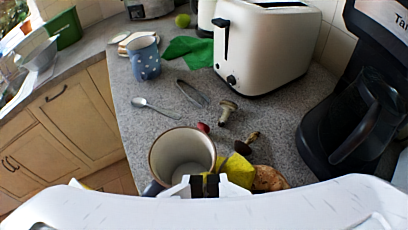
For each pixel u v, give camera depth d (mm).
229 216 59
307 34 289
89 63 598
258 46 266
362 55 213
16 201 748
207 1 465
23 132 580
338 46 367
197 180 112
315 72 428
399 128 172
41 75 566
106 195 73
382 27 78
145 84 426
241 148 265
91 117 824
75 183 380
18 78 682
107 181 1162
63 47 714
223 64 365
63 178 965
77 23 700
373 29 90
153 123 344
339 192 58
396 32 64
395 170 193
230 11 268
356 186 57
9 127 500
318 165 226
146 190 174
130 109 373
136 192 1112
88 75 663
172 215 61
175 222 57
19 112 514
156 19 756
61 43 690
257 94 352
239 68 321
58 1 661
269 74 317
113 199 70
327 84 394
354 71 245
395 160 221
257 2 267
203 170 270
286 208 58
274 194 71
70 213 53
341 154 161
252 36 257
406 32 53
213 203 69
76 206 59
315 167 234
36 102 559
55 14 706
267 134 311
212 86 403
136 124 345
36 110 580
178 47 488
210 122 337
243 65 308
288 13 236
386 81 158
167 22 708
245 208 63
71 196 66
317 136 254
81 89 691
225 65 359
